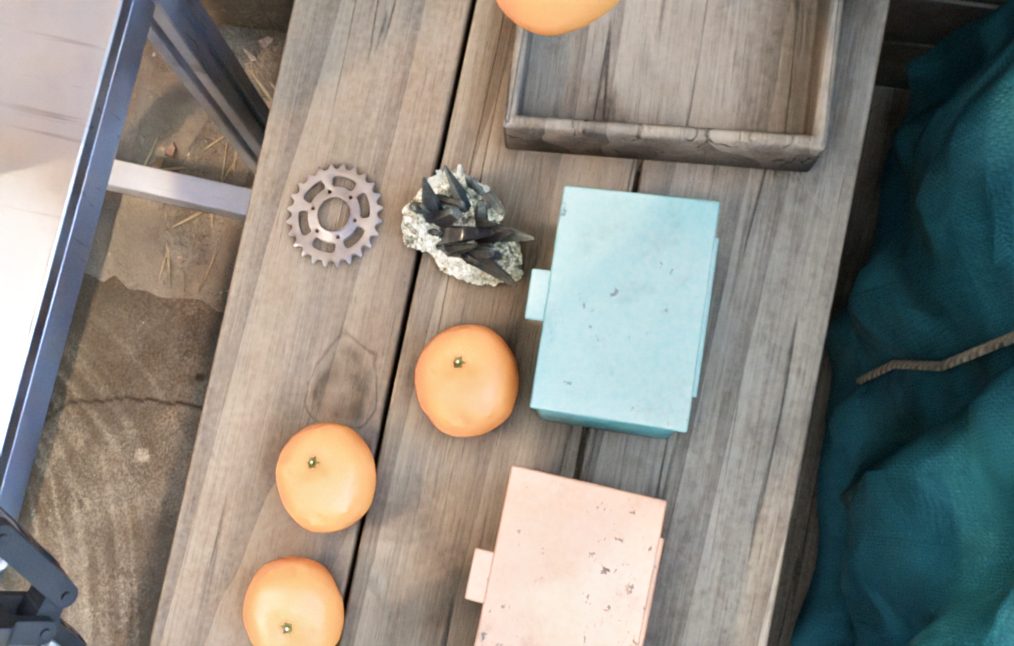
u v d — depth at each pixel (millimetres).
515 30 693
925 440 744
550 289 604
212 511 708
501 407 628
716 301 643
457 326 650
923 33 1130
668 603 631
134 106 1577
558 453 656
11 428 715
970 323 796
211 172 1533
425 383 640
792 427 624
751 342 635
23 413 730
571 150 667
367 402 690
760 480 625
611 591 577
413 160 700
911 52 1168
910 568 789
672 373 582
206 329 1504
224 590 699
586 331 596
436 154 697
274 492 698
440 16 707
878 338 954
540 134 650
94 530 1512
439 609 663
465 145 693
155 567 1483
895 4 1091
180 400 1501
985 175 712
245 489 704
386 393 689
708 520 630
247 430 708
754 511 624
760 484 625
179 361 1509
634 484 643
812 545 1127
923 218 794
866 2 641
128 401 1521
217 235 1520
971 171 724
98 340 1544
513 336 671
